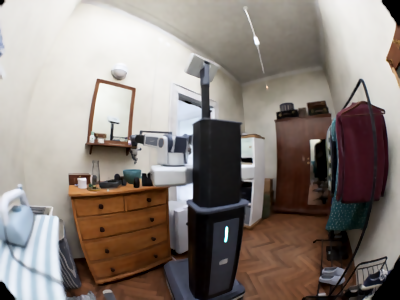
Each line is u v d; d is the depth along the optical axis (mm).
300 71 2611
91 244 714
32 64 515
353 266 354
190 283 605
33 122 750
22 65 365
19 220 155
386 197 292
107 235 823
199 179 623
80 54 1049
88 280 643
